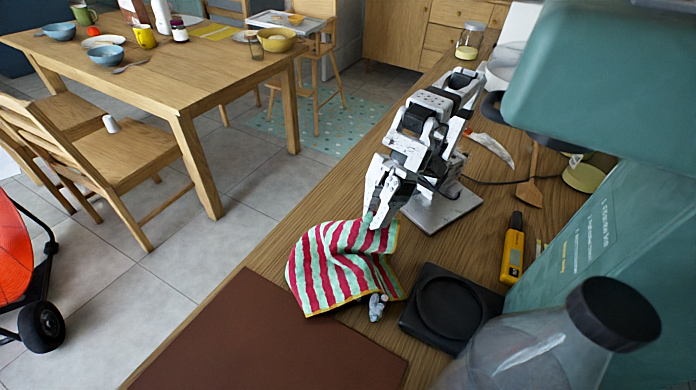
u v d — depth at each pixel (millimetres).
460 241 568
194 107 1239
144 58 1512
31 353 1238
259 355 412
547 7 178
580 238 301
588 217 303
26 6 2780
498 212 625
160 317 1363
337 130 2497
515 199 655
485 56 1256
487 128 856
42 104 1716
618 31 147
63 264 1528
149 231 1696
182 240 1663
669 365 247
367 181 443
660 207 204
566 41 157
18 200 1815
